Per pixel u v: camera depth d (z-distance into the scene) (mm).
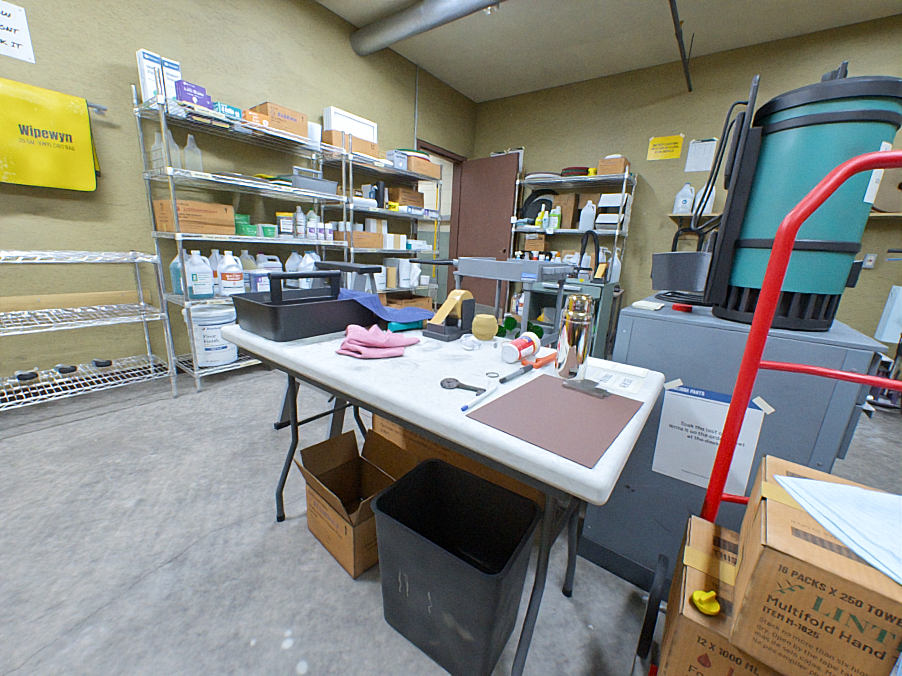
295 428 1312
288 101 2902
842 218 799
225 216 2400
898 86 729
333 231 3249
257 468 1634
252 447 1792
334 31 3093
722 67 3319
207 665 883
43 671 853
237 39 2548
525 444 569
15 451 1656
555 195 4233
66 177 1948
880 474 1871
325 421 2085
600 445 573
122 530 1260
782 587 438
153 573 1110
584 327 825
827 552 434
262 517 1353
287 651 922
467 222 4904
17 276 1956
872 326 3037
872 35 2779
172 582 1085
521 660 793
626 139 3869
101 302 2230
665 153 3683
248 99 2674
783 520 484
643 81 3693
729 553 639
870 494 543
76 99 1940
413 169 3476
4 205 1876
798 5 2663
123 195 2231
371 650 936
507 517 1007
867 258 2957
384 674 885
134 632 946
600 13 2878
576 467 517
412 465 1248
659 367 1014
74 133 1943
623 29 3066
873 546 437
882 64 2774
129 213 2269
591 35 3177
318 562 1180
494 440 586
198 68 2405
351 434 1406
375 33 3046
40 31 1862
